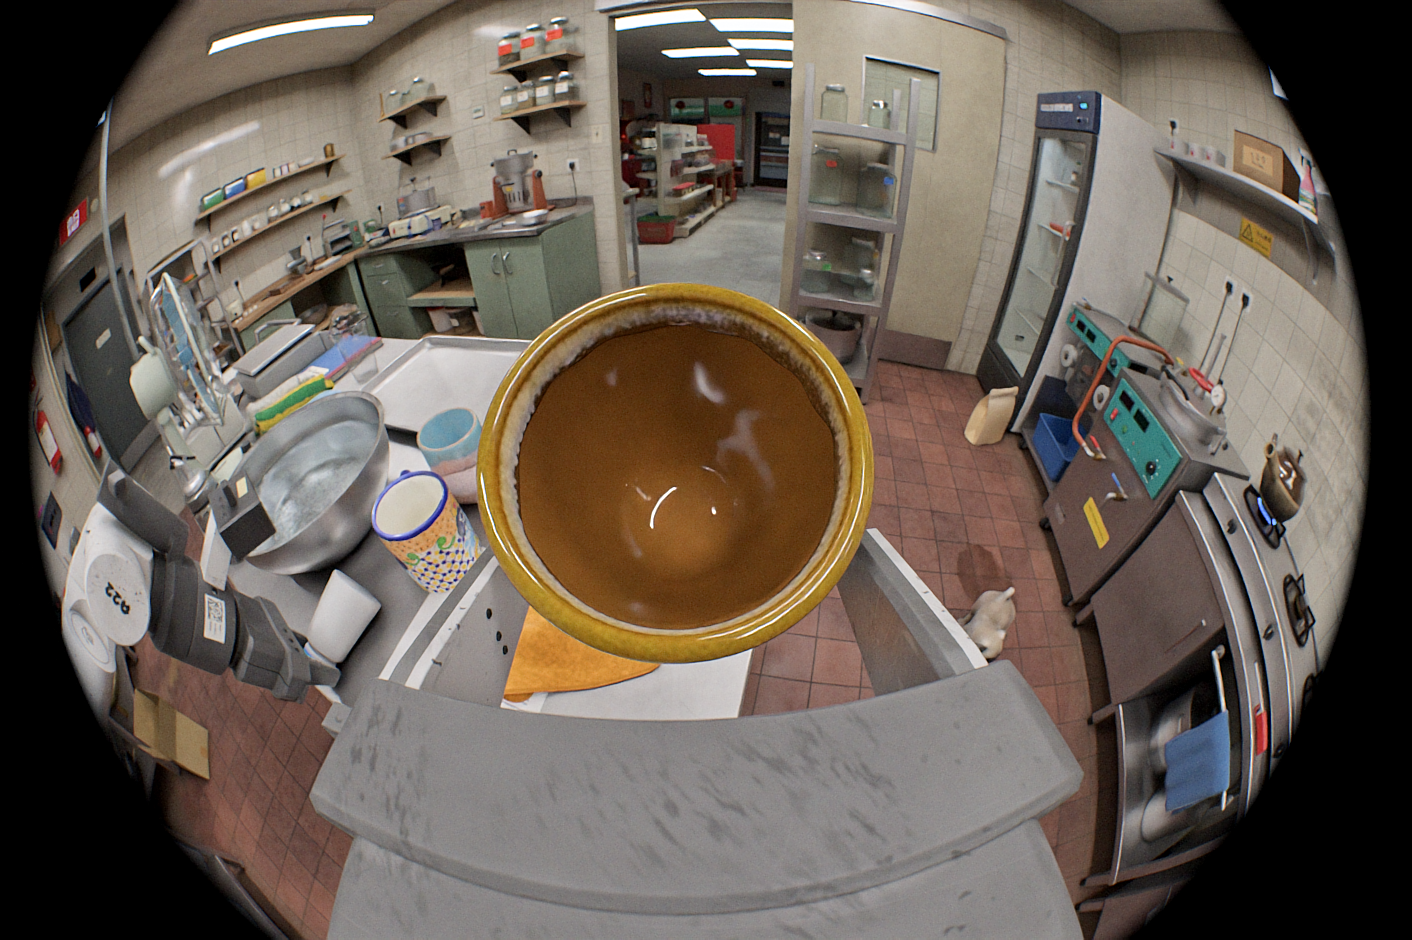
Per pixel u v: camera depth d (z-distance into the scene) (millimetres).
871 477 94
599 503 166
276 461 401
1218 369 722
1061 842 406
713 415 167
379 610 327
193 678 539
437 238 2010
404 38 1617
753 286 3447
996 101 1333
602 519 166
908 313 2238
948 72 1335
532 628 310
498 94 1935
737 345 129
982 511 1506
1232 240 500
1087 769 573
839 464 104
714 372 146
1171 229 912
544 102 1812
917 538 1429
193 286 1163
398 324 2521
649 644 78
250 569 319
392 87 1895
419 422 575
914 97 1161
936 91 1458
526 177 2043
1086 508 1078
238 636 150
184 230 931
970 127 1484
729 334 125
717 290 114
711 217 5935
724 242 4658
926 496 1593
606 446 163
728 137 6472
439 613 69
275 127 1355
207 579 135
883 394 2181
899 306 2230
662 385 155
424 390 648
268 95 1123
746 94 7946
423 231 2246
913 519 1503
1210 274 701
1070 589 1139
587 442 152
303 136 1658
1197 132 471
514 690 277
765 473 163
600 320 115
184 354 282
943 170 1684
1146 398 805
